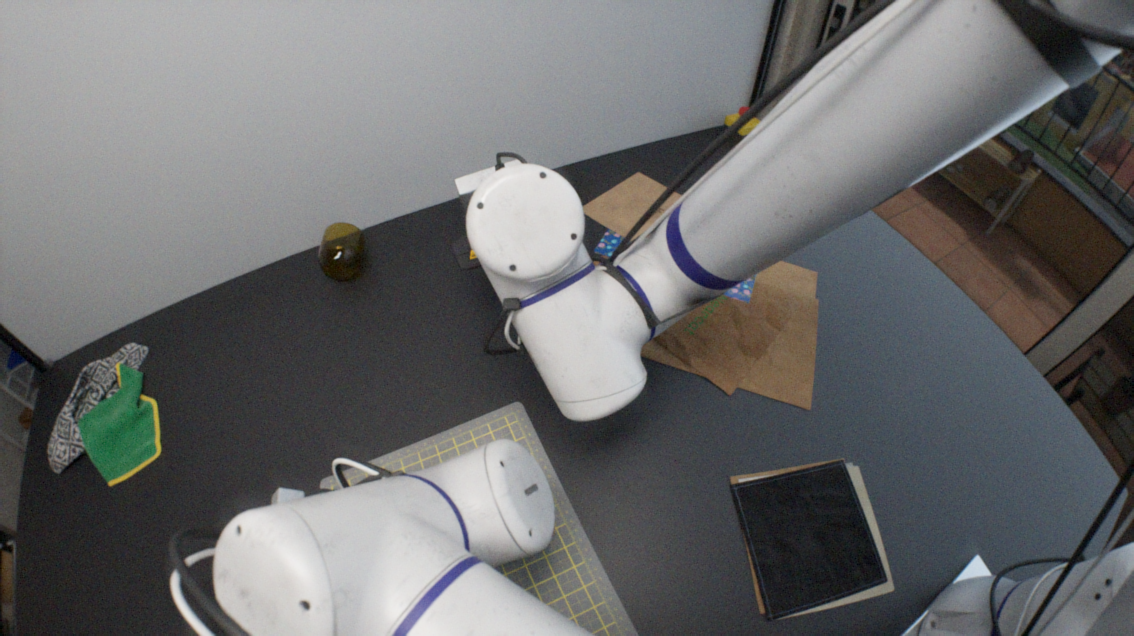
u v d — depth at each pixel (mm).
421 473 327
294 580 172
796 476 527
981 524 457
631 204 871
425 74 687
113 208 566
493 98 775
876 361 632
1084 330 554
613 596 455
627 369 421
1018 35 118
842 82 205
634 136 986
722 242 344
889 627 401
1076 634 184
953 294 712
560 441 577
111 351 680
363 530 220
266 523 188
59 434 522
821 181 245
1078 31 76
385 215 857
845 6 820
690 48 862
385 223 864
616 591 460
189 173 606
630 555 485
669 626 433
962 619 344
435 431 589
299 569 175
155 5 412
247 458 560
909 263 763
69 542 448
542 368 429
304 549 182
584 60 791
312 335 695
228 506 515
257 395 625
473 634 193
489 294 738
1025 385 581
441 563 226
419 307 725
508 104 797
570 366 409
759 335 667
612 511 519
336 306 732
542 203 353
